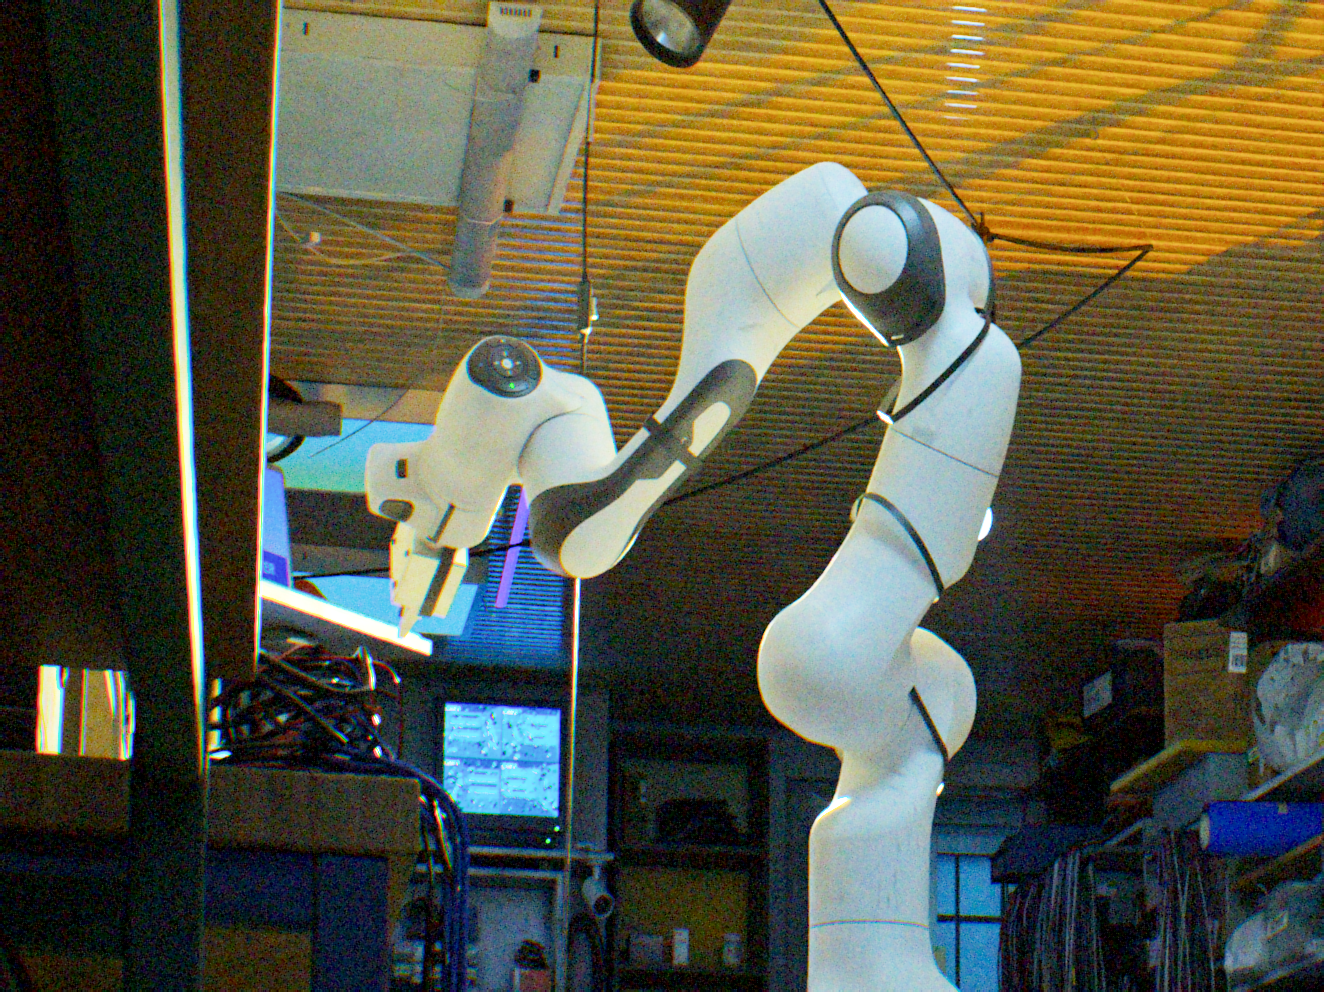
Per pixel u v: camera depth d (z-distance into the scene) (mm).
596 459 2978
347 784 1366
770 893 9747
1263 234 5824
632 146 5377
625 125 5297
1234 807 7019
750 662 9016
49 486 1026
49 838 1331
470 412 2941
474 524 3012
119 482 835
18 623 1209
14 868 1324
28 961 1746
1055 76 5132
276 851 1360
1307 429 6973
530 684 9275
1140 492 7421
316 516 7546
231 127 739
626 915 9604
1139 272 6007
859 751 2870
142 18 556
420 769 9121
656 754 9673
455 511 2994
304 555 7776
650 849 9390
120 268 678
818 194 2941
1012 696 9481
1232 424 6929
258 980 1791
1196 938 7291
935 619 8561
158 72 579
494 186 5274
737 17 4900
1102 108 5258
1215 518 7644
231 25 685
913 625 2843
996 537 7771
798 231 2936
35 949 1221
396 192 5381
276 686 1383
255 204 786
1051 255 5910
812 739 2831
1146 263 5958
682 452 2948
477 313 6165
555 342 6345
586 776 9248
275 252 5839
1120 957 8454
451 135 5147
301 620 4039
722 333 2943
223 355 898
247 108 729
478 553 6090
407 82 4940
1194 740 7443
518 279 5989
